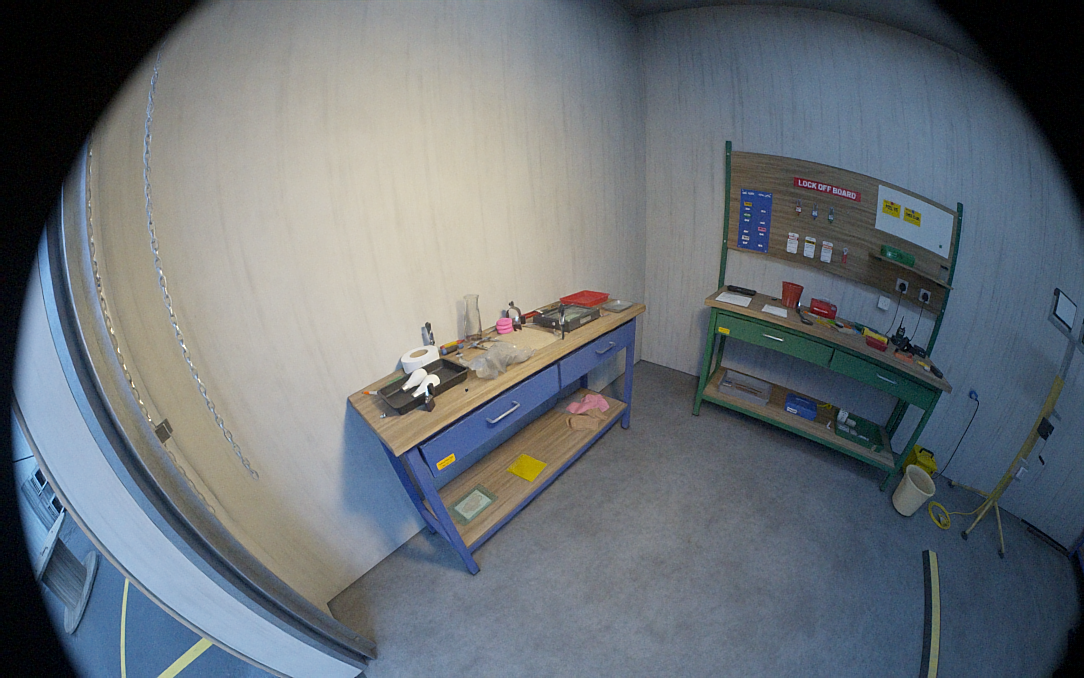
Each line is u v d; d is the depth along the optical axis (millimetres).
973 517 928
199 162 243
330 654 734
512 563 1390
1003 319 583
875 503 1362
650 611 1153
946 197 610
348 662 809
